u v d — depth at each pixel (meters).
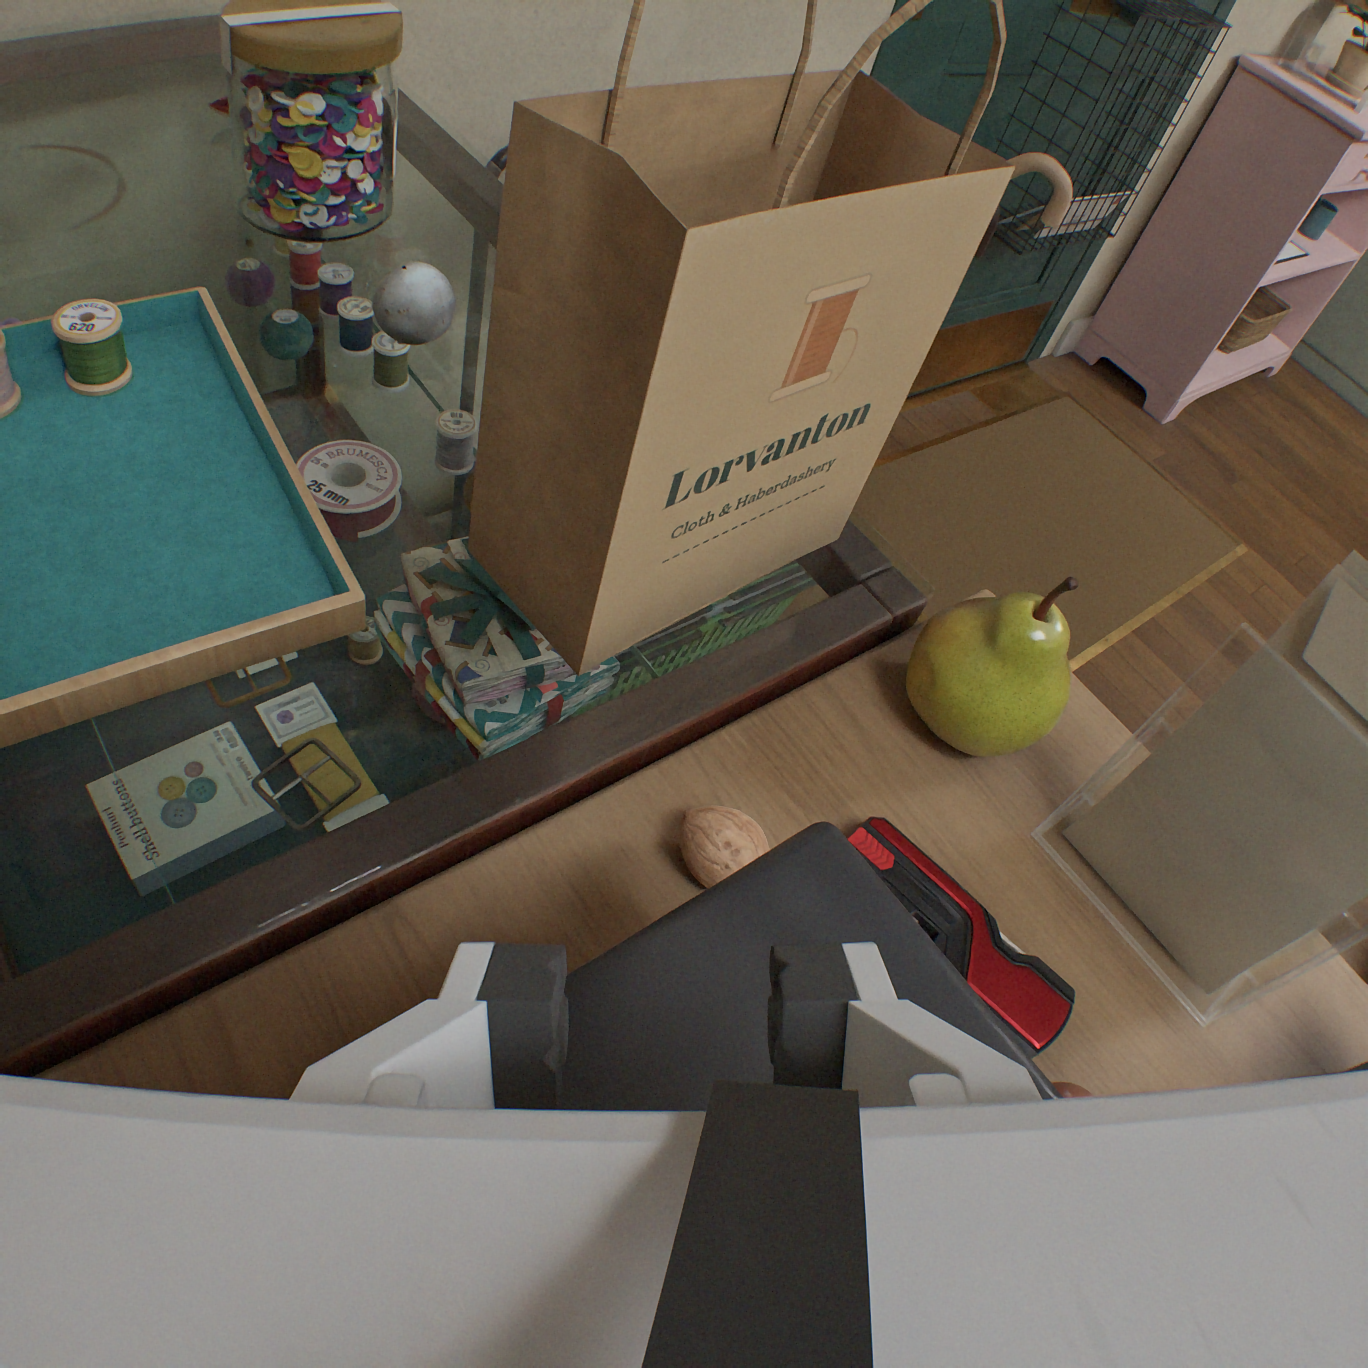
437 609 0.615
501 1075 0.124
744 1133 0.082
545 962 0.130
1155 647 1.935
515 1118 0.087
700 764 0.437
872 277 0.350
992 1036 0.237
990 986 0.383
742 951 0.237
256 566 0.417
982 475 2.141
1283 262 2.286
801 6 1.223
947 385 2.336
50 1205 0.071
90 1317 0.061
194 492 0.435
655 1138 0.084
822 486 0.458
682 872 0.402
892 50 1.376
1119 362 2.516
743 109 0.361
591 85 1.137
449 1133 0.084
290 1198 0.075
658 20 1.118
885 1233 0.073
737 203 0.400
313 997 0.338
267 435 0.444
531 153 0.303
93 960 0.330
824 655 0.479
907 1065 0.112
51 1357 0.058
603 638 0.417
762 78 0.355
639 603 0.418
